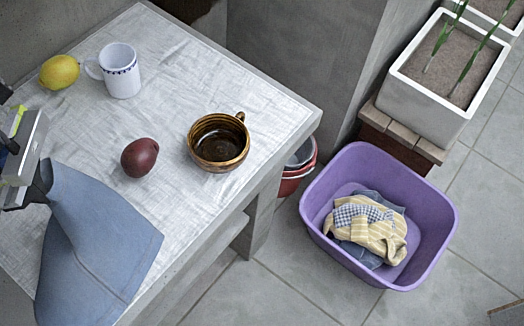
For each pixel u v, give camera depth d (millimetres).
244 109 1070
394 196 1846
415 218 1831
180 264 873
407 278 1622
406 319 1646
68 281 751
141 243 855
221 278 1676
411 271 1648
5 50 989
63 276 751
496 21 1786
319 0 1379
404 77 1545
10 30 970
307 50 1560
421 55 1662
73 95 1054
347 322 1626
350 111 1693
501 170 2015
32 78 1071
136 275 840
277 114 1070
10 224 883
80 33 1153
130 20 1191
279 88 1112
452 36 1728
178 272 872
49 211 904
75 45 1135
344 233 1693
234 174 981
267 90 1104
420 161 1755
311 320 1621
